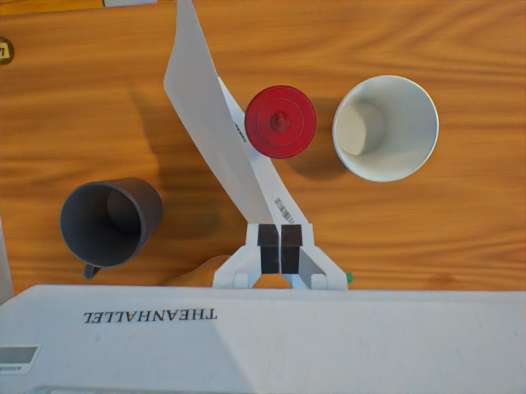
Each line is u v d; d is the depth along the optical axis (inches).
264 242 6.53
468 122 16.62
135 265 18.73
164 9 16.50
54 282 19.16
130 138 17.61
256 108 10.55
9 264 19.13
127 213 17.94
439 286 18.04
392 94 14.15
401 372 4.21
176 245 18.42
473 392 4.01
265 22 16.36
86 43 16.95
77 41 16.96
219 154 11.55
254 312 4.93
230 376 4.25
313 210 17.73
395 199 17.42
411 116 14.15
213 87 7.47
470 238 17.54
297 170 17.44
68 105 17.50
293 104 10.12
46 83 17.37
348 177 17.36
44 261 18.98
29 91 17.48
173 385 4.19
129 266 18.76
